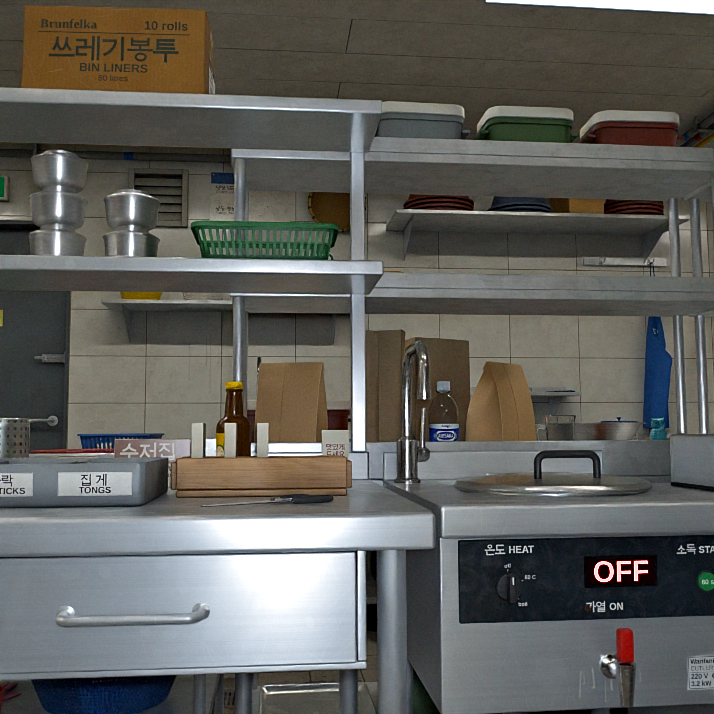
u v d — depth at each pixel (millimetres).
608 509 1153
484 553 1154
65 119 1579
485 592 1149
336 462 1319
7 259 1466
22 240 4534
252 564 1012
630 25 3357
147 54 1543
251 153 1825
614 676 1133
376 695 2291
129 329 4419
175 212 4529
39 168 1557
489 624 1152
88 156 4446
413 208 4361
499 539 1160
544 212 4340
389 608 1044
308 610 1013
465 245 4684
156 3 3167
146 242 1570
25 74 1523
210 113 1555
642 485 1319
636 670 1167
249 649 1002
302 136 1679
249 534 1003
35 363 4482
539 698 1150
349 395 4540
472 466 1744
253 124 1612
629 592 1170
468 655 1145
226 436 1322
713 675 1177
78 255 1573
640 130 1992
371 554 4475
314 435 1895
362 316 1749
